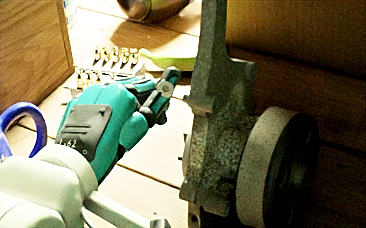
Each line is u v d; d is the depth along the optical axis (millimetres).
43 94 798
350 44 712
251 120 612
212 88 559
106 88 457
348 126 670
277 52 778
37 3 753
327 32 722
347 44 714
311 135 572
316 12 719
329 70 746
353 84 719
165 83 459
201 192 568
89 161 423
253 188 535
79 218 399
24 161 410
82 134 431
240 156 542
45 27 773
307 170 553
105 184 670
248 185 537
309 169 557
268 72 764
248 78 600
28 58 763
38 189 393
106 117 437
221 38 558
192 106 558
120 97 446
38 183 395
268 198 527
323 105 702
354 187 606
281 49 772
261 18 769
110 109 440
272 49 781
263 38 781
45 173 398
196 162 574
